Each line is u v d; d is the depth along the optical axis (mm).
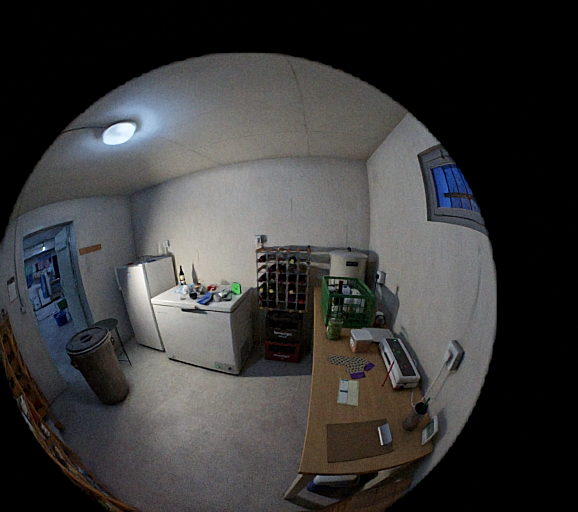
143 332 2400
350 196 1573
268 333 2167
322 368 859
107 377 1404
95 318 2110
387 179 976
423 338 669
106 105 256
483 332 192
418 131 259
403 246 932
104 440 1055
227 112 741
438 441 239
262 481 908
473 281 281
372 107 395
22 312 937
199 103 595
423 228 649
